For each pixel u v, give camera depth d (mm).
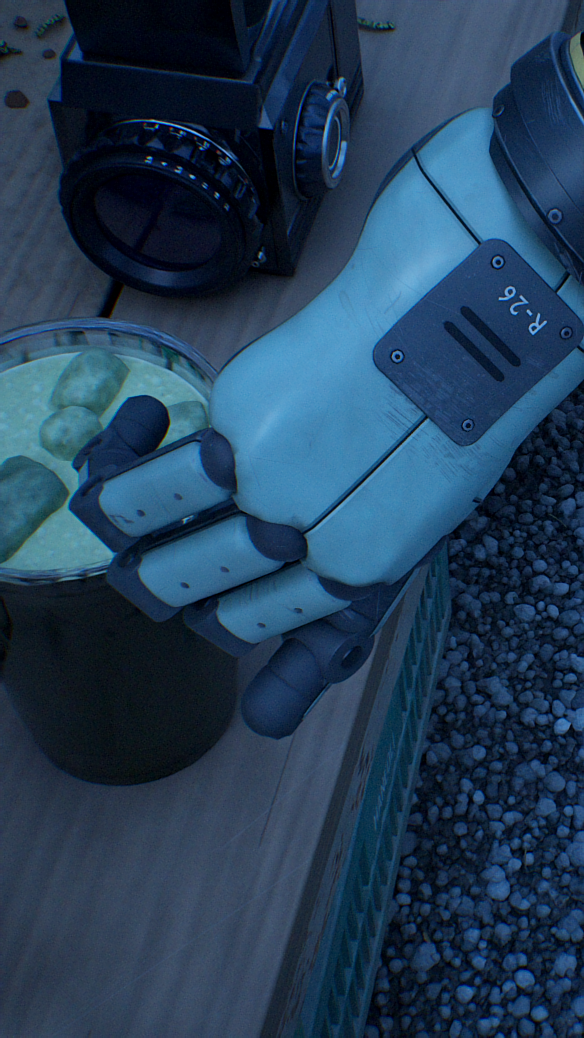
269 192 800
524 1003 1571
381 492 500
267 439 487
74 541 606
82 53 780
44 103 903
